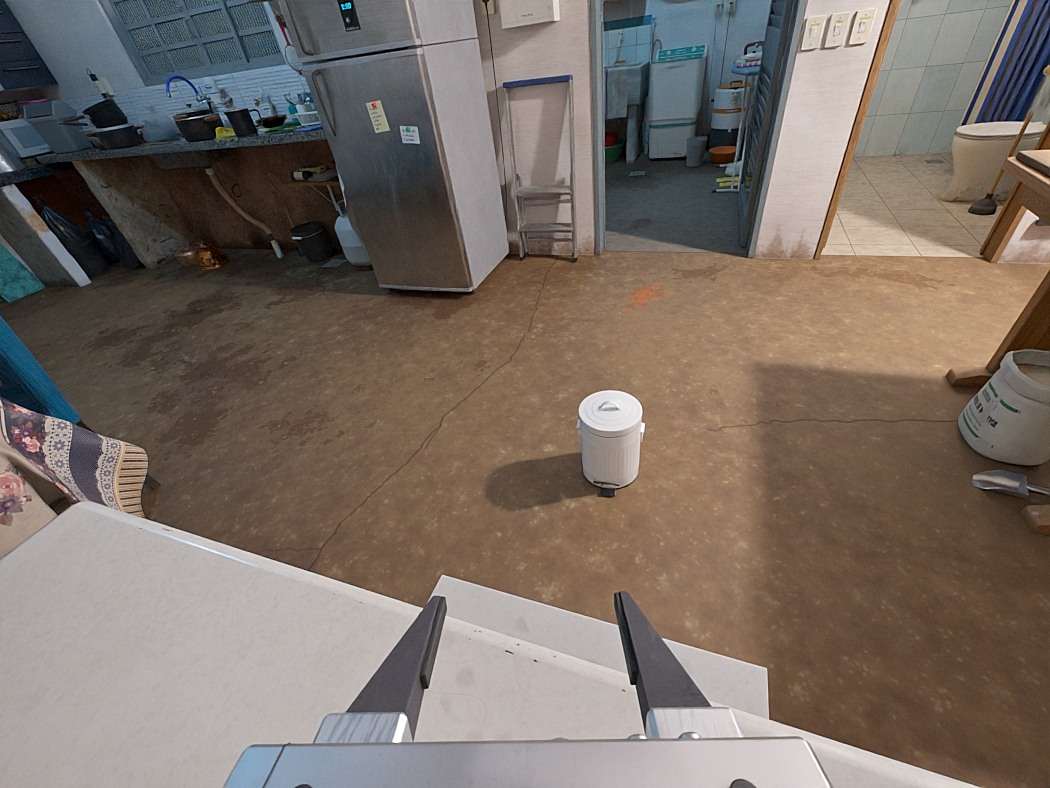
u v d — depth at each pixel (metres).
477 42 2.503
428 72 2.138
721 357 2.085
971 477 1.440
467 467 1.737
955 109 3.817
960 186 3.117
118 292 3.763
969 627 1.114
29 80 3.601
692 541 1.383
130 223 3.902
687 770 0.092
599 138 2.725
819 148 2.385
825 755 0.258
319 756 0.097
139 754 0.298
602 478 1.546
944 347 1.951
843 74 2.175
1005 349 1.635
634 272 2.888
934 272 2.447
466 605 0.370
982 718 0.977
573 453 1.728
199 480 1.861
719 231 3.242
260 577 0.393
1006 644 1.077
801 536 1.354
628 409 1.445
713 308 2.430
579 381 2.073
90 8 3.245
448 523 1.544
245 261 3.995
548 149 2.833
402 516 1.591
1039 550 1.238
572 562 1.377
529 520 1.514
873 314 2.208
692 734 0.102
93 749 0.304
